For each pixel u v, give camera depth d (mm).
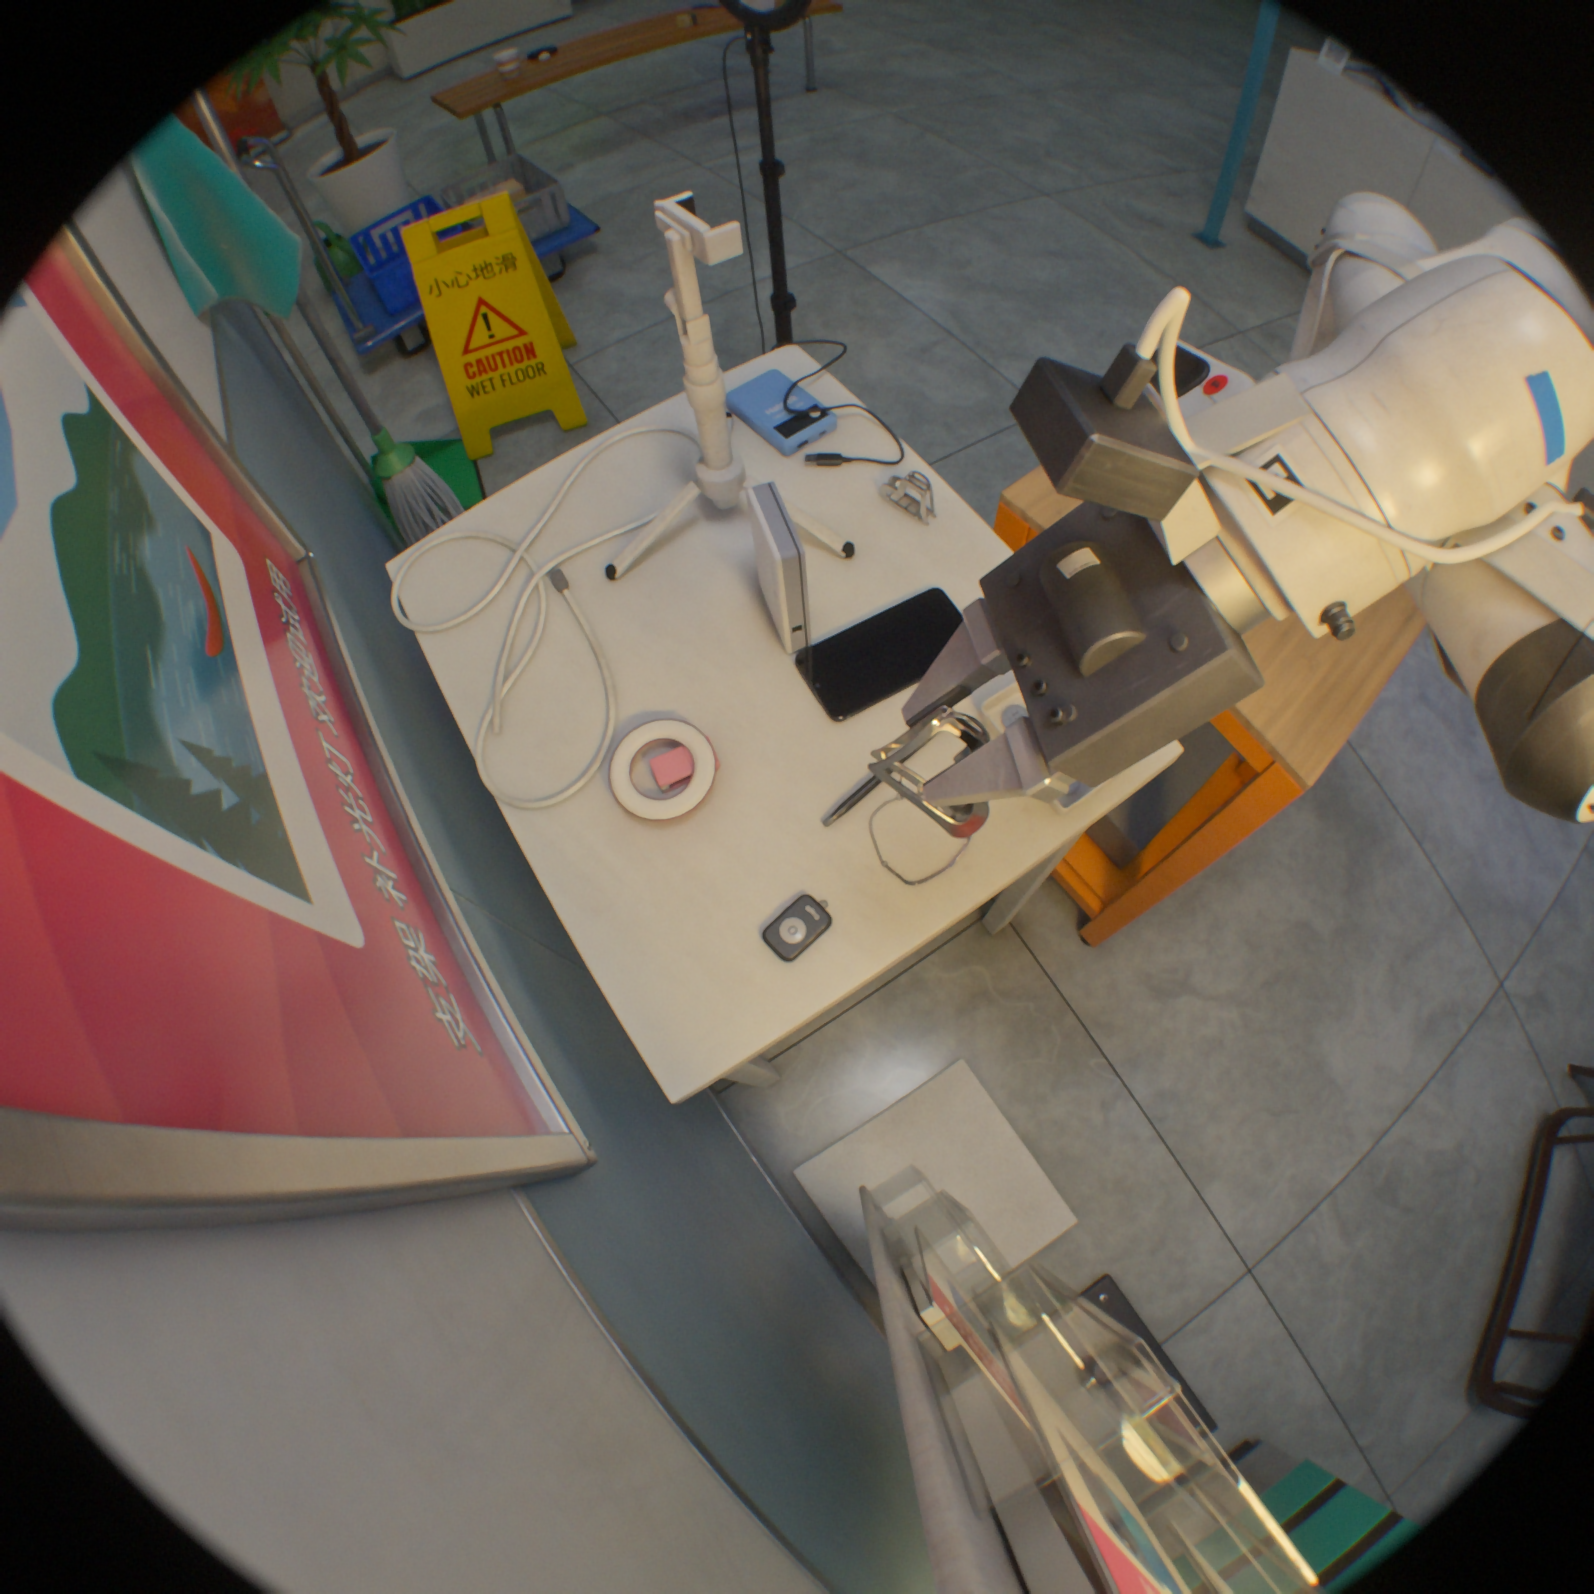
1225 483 236
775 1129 1300
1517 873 1349
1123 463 209
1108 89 2496
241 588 430
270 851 314
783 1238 971
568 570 770
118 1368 92
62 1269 96
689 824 684
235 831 289
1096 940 1314
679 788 694
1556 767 206
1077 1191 1240
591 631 740
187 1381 109
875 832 675
